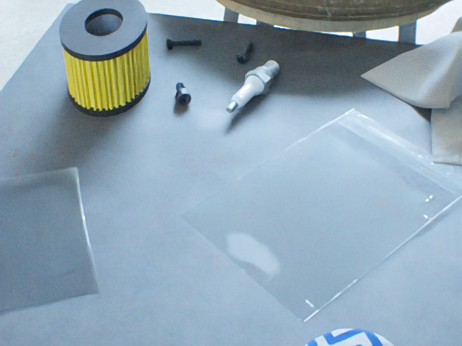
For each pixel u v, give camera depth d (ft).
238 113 2.005
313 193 1.765
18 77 2.122
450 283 1.558
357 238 1.654
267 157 1.865
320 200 1.747
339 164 1.848
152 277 1.558
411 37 2.723
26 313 1.482
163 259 1.597
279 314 1.489
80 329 1.454
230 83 2.114
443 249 1.632
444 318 1.487
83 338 1.438
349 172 1.825
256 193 1.762
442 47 2.062
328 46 2.277
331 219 1.698
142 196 1.748
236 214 1.706
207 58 2.213
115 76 1.923
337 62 2.208
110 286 1.538
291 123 1.974
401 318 1.486
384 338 1.397
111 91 1.951
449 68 1.960
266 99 2.057
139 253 1.609
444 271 1.583
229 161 1.850
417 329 1.466
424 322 1.479
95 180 1.789
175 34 2.317
